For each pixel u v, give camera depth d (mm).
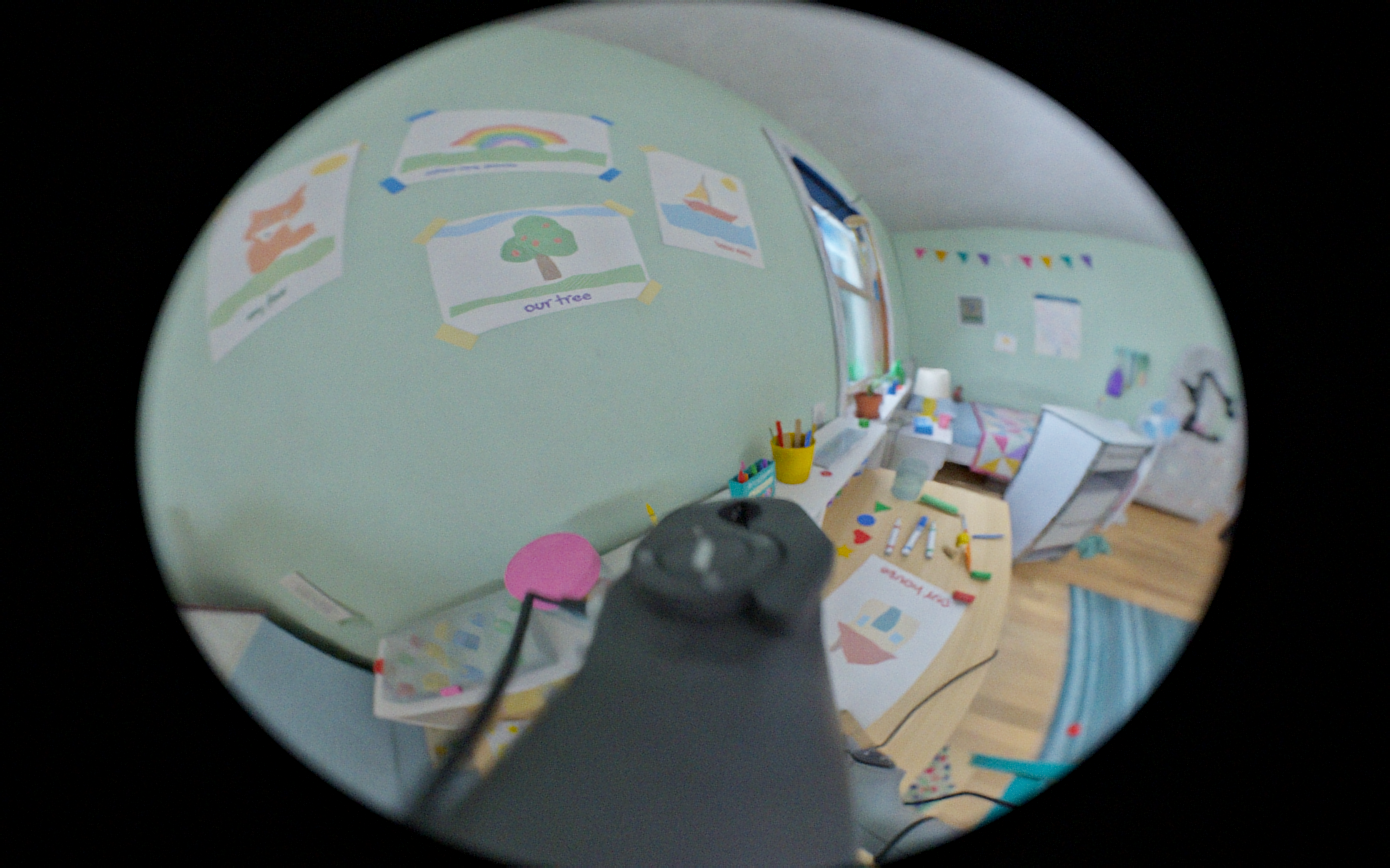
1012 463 727
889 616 213
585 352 229
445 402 158
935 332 1383
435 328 130
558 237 158
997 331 898
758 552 59
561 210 140
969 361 1249
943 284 1058
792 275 390
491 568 213
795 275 396
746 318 348
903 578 267
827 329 523
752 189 256
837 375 607
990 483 983
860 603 255
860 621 225
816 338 496
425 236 73
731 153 186
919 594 225
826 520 458
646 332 262
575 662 133
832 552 51
